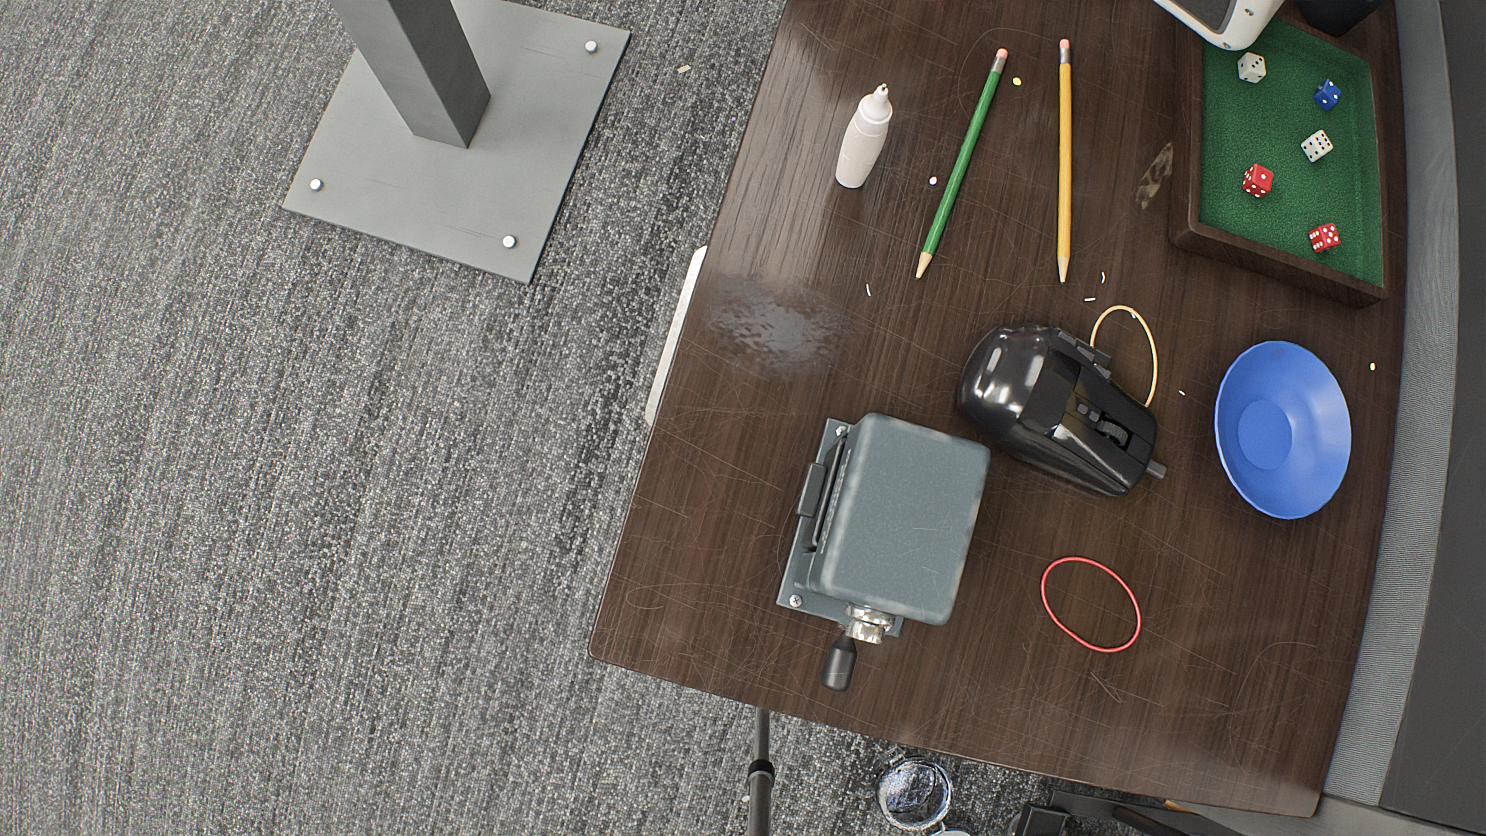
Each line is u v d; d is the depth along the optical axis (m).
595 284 1.350
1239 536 0.521
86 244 1.327
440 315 1.334
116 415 1.286
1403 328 0.549
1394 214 0.562
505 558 1.285
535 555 1.287
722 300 0.529
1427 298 0.531
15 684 1.201
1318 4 0.560
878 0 0.564
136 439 1.282
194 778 1.205
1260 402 0.529
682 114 1.397
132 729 1.210
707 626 0.501
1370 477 0.530
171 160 1.355
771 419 0.519
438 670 1.256
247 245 1.338
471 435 1.309
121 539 1.257
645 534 0.507
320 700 1.239
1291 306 0.545
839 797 1.253
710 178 1.383
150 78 1.378
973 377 0.502
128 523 1.261
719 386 0.521
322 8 1.407
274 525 1.275
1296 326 0.543
